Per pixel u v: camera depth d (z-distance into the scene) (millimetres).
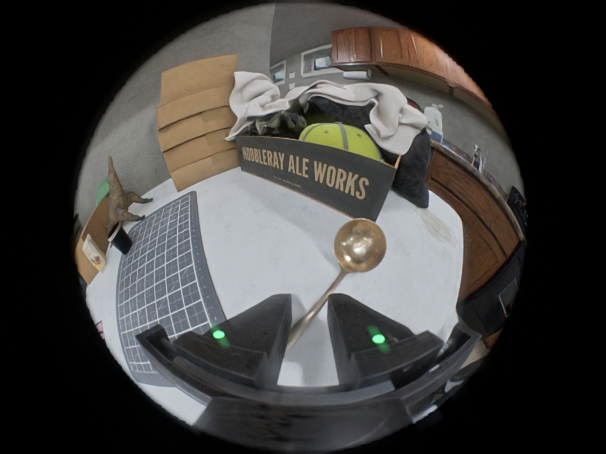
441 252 153
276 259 154
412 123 149
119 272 93
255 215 207
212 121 225
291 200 234
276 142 208
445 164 437
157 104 175
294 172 225
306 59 1070
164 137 168
